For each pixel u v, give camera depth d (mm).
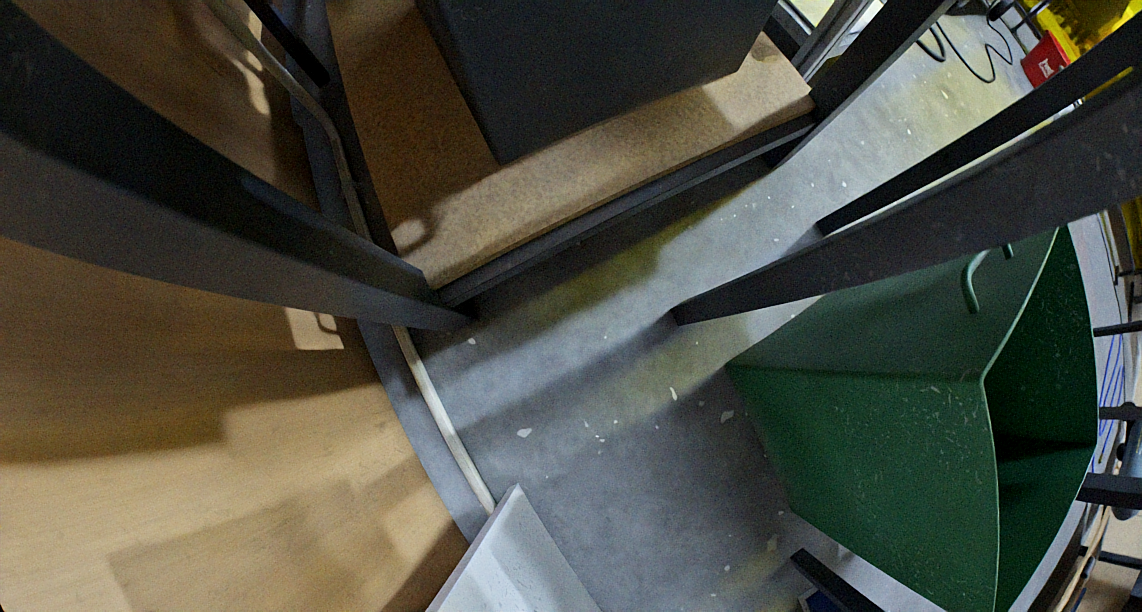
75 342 104
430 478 514
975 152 250
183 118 275
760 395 460
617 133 412
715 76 420
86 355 112
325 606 211
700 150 411
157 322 194
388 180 400
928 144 631
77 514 57
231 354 273
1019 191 69
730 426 533
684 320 515
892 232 140
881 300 361
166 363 191
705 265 572
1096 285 598
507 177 401
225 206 113
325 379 407
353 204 557
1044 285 201
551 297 561
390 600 285
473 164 403
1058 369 191
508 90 287
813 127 457
